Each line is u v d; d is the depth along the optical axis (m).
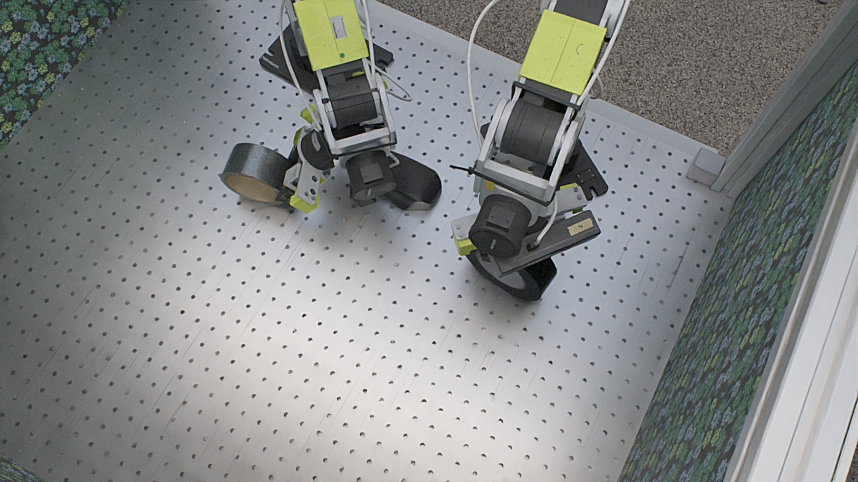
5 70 1.059
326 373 0.991
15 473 0.883
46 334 1.011
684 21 2.268
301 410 0.972
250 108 1.151
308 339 1.011
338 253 1.058
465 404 0.988
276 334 1.012
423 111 1.149
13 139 1.128
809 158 0.770
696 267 1.051
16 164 1.112
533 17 2.272
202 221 1.076
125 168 1.110
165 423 0.966
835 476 0.387
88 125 1.141
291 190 0.980
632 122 1.146
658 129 1.141
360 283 1.040
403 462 0.947
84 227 1.072
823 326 0.418
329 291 1.036
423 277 1.044
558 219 0.874
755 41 2.239
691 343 0.901
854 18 0.731
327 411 0.972
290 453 0.951
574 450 0.954
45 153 1.119
